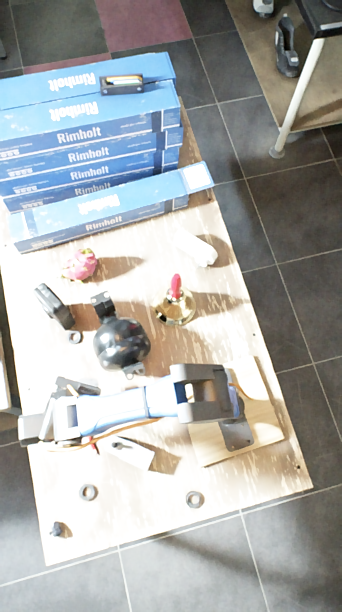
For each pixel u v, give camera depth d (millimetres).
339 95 2234
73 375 1137
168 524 1030
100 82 1053
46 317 1186
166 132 1124
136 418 706
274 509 1771
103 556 1705
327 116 2189
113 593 1666
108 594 1664
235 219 2195
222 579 1688
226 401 725
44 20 2599
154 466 1070
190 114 2399
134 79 1040
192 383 732
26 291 1209
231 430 1081
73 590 1666
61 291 1211
